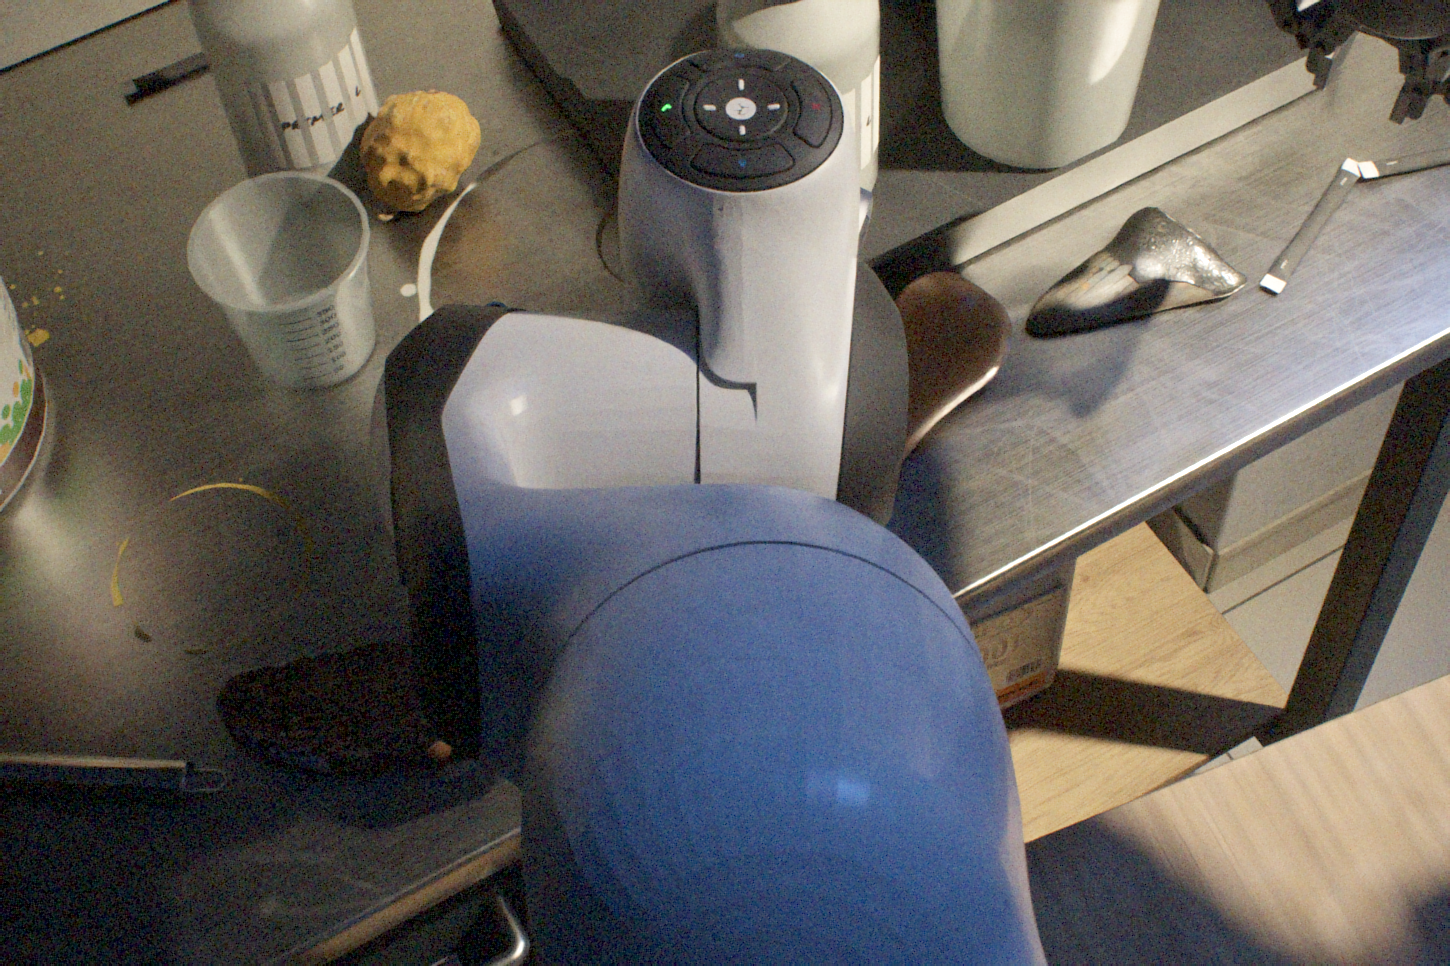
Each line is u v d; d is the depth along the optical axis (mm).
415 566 544
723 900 366
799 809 369
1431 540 2092
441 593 525
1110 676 1804
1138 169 1212
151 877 1007
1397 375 1152
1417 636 2033
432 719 536
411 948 1070
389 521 690
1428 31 890
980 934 377
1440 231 1188
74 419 1164
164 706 1059
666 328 695
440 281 1207
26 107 1304
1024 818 1734
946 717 408
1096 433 1123
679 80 695
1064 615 1707
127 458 1147
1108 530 1105
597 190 1239
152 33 1335
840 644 412
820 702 391
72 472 1144
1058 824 1730
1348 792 1128
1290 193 1210
